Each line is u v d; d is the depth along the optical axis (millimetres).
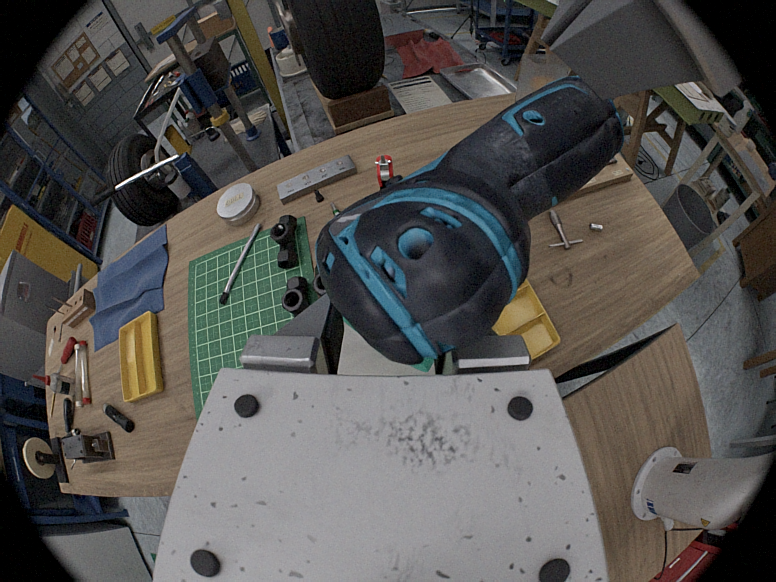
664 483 232
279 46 942
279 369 83
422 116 551
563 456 52
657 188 1406
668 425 307
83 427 405
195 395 405
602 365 604
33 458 271
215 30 1270
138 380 408
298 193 500
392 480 52
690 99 621
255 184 539
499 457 54
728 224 796
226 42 2194
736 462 124
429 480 52
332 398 68
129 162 801
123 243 1800
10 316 395
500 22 2397
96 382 439
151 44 1674
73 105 1553
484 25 2357
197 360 424
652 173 1451
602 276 395
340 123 641
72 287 755
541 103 94
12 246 773
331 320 104
